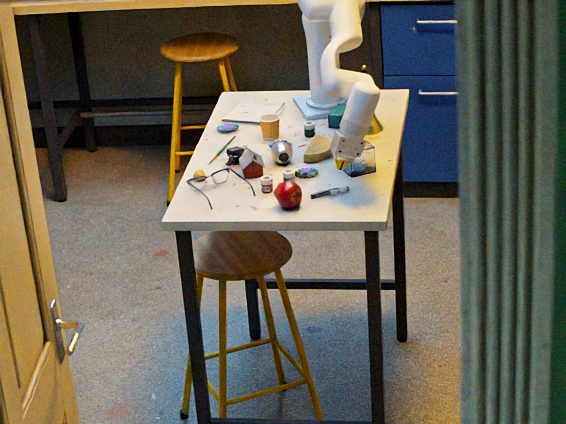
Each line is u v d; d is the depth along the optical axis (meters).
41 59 5.932
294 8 6.199
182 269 4.047
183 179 4.159
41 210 3.169
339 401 4.753
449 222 5.730
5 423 2.893
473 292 1.873
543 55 1.667
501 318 1.896
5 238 2.914
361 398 4.752
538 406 1.937
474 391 1.954
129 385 4.981
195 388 4.261
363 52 6.244
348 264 5.527
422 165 5.820
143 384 4.976
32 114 6.758
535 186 1.769
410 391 4.754
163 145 6.691
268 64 6.372
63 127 6.759
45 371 3.191
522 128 1.734
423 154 5.792
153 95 6.575
